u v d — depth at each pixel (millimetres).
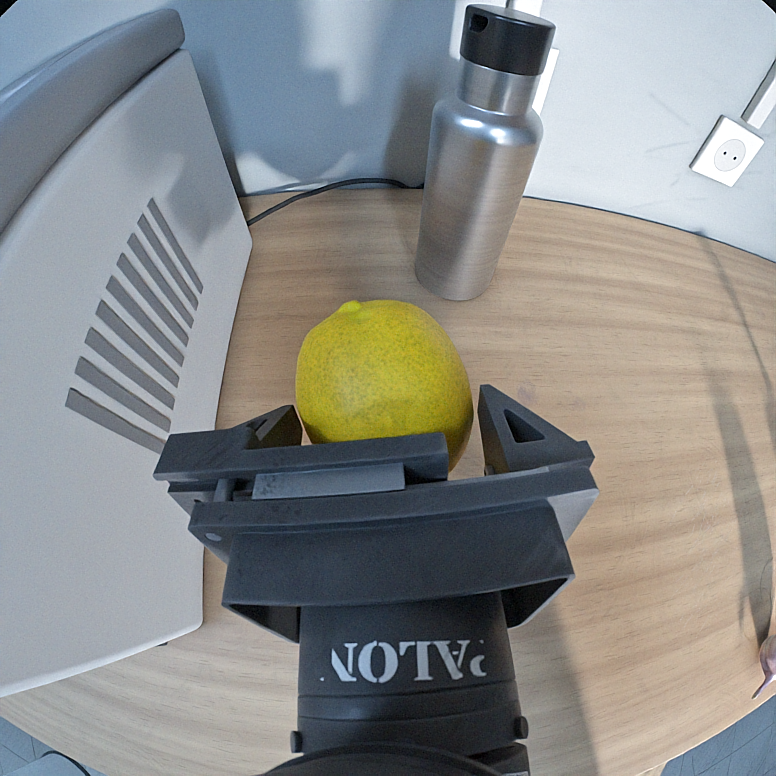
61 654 78
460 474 250
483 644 66
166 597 160
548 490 78
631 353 293
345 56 226
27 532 79
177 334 192
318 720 56
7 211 66
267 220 344
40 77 72
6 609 61
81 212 101
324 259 322
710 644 190
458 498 80
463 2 177
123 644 115
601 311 310
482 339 292
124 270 136
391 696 55
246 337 288
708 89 193
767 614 192
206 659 192
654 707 174
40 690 156
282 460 93
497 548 74
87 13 125
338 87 255
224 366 277
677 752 151
